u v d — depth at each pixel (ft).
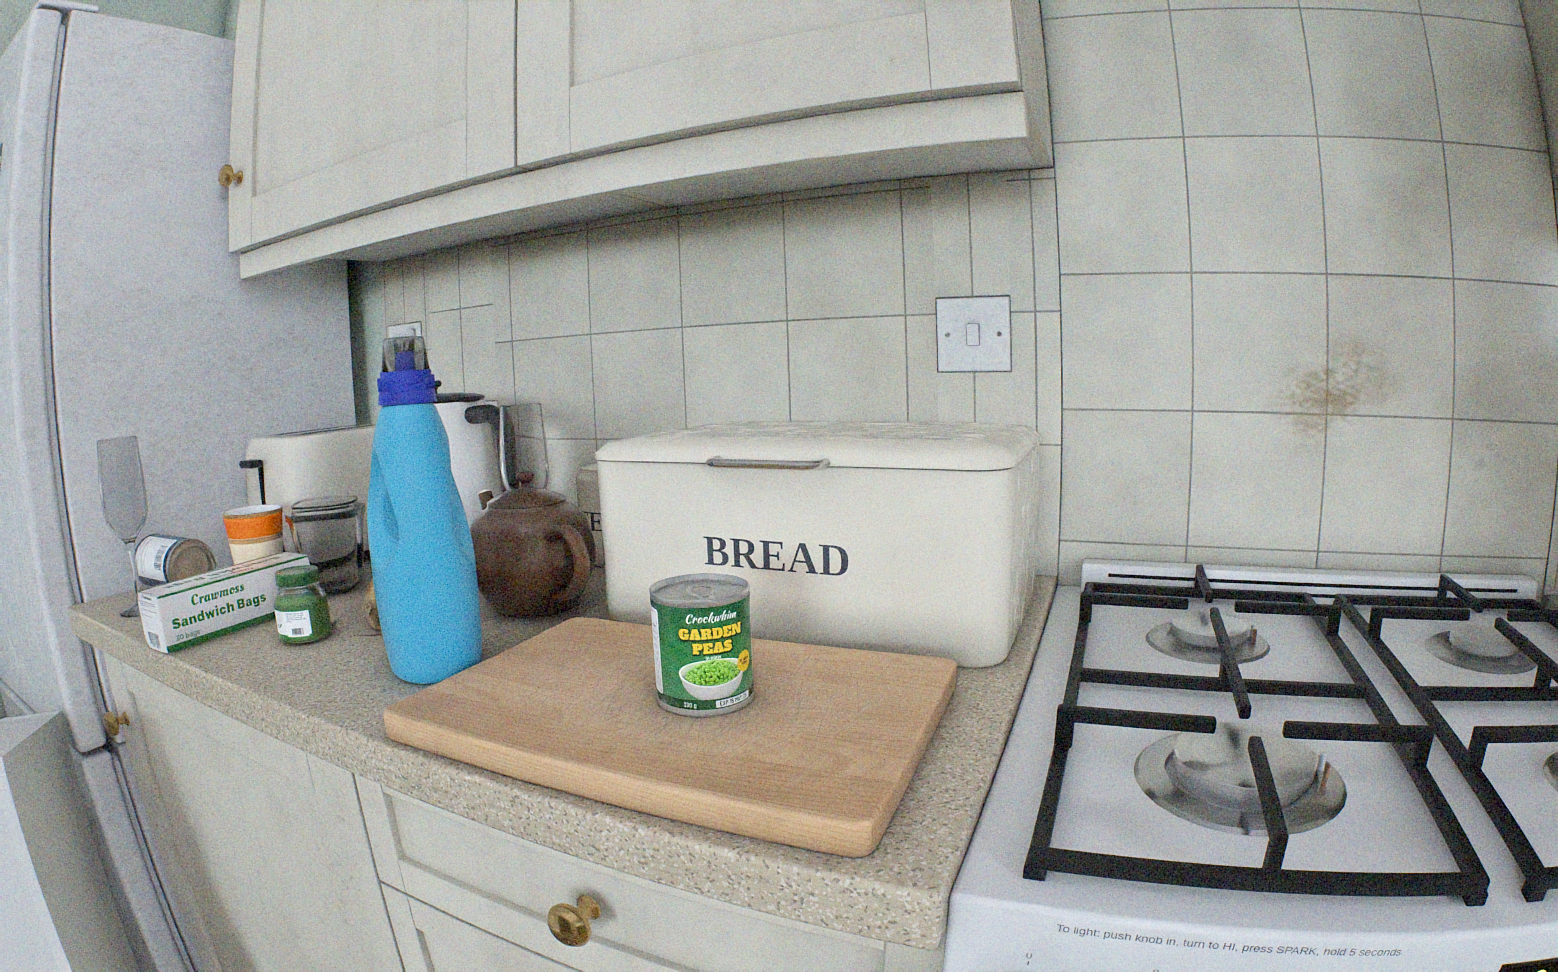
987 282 2.890
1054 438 2.870
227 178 3.190
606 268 3.608
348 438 3.444
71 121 2.657
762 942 1.508
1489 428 2.135
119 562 3.086
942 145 2.016
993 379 2.938
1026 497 2.344
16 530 2.802
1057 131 2.681
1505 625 1.656
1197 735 1.526
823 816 1.289
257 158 3.245
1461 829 1.008
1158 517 2.739
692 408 3.519
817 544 2.227
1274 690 1.741
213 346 3.513
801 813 1.303
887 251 3.038
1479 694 1.488
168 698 2.560
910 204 2.968
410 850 1.994
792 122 2.171
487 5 2.501
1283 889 1.024
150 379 3.209
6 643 3.272
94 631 2.560
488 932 1.878
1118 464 2.779
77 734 2.839
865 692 1.804
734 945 1.541
